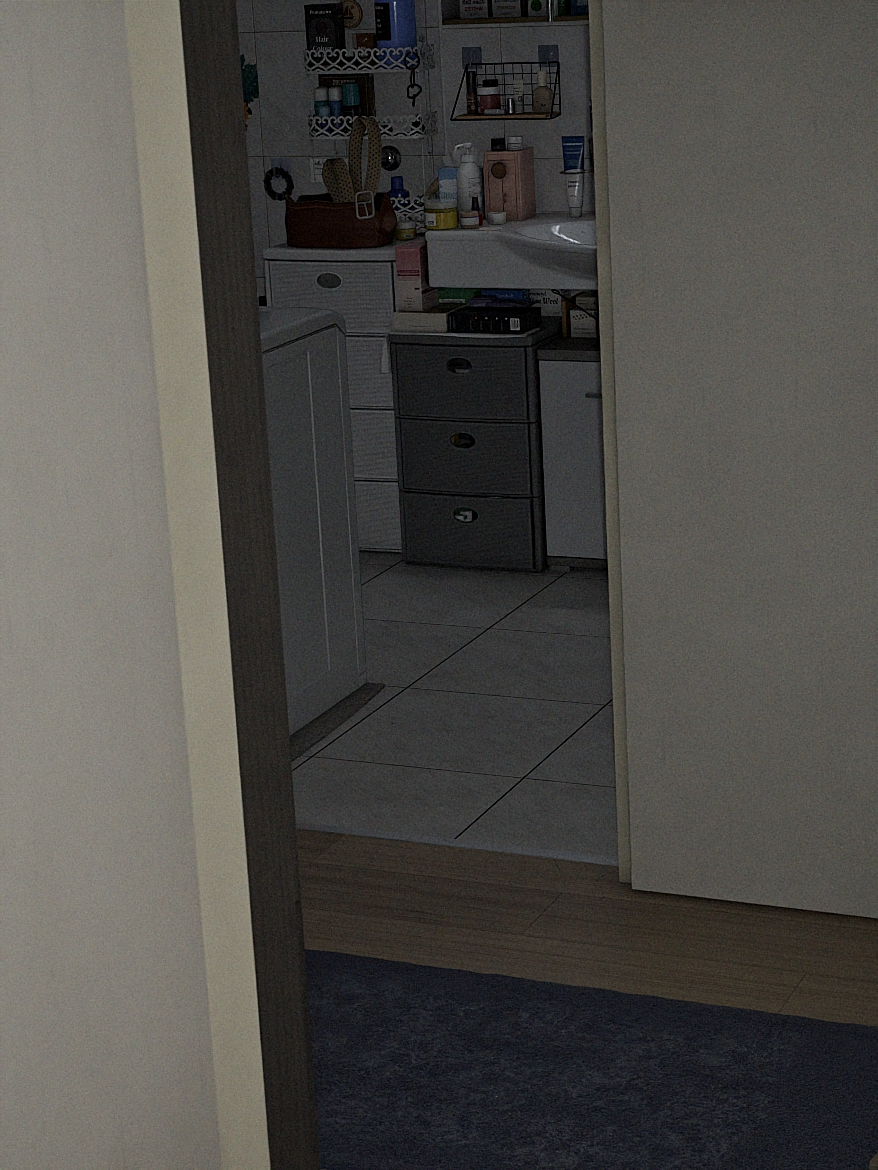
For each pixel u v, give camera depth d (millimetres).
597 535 6190
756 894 4149
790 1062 3608
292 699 5109
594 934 4093
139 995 2114
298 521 5089
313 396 5109
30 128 1881
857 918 4102
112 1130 2083
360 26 6567
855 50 3711
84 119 1953
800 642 3997
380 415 6413
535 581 6186
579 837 4512
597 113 3947
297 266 6398
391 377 6379
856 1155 3340
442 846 4504
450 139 6452
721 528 4000
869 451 3866
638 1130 3436
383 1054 3700
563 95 6296
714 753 4111
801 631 3992
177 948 2174
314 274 6382
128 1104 2107
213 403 2693
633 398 4002
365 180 6388
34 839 1941
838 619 3961
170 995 2166
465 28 6356
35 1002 1956
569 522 6211
